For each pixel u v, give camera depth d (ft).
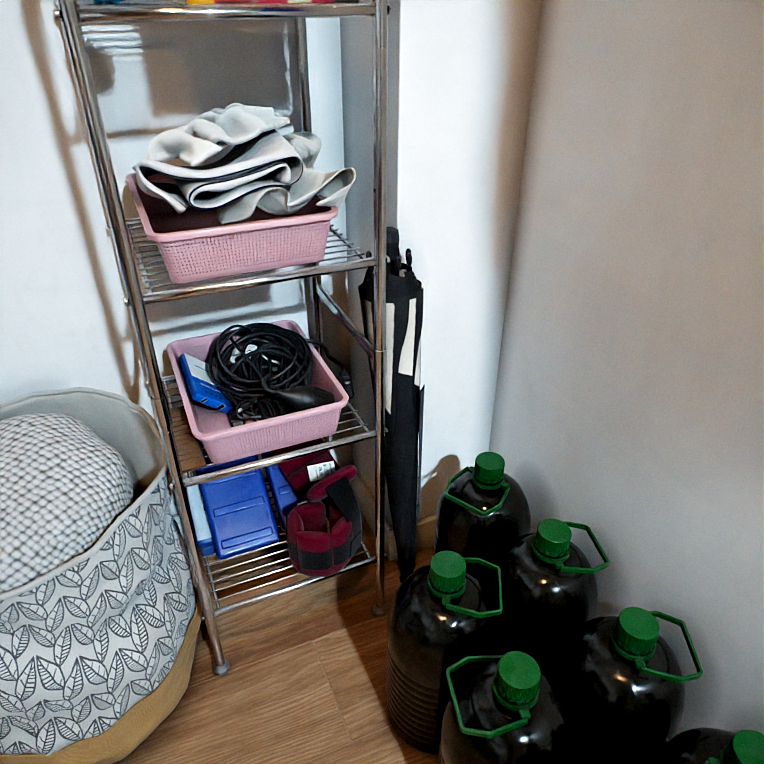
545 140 2.931
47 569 2.536
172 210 3.052
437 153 2.913
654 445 2.715
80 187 3.020
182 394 3.011
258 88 3.117
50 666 2.667
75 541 2.639
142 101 2.944
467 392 3.778
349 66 3.124
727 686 2.632
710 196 2.197
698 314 2.353
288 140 2.582
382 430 3.113
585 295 2.912
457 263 3.272
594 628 2.724
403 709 3.079
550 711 2.409
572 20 2.611
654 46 2.272
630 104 2.430
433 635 2.752
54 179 2.959
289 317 3.834
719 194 2.163
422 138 2.846
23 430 2.936
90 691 2.789
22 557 2.486
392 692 3.140
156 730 3.286
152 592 3.052
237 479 3.727
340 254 3.758
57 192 2.992
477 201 3.131
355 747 3.214
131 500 2.983
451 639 2.743
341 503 3.454
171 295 2.345
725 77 2.050
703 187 2.214
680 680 2.462
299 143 2.586
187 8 1.918
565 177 2.861
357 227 3.513
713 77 2.088
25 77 2.721
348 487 3.500
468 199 3.104
